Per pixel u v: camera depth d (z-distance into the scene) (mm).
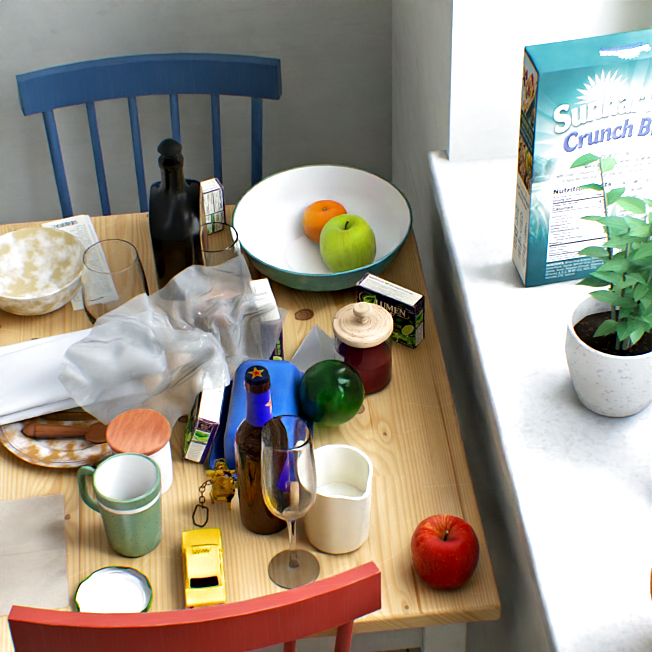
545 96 1854
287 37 2718
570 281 2038
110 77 2538
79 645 1767
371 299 2181
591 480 1797
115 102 2763
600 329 1801
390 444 2069
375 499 2003
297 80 2772
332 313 2251
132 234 2387
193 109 2788
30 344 2145
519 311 2000
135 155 2613
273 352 2163
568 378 1914
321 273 2302
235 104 2790
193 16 2675
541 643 1855
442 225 2158
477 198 2163
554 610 1670
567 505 1772
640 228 1702
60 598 1904
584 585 1693
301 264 2317
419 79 2448
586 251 1804
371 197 2368
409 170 2665
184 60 2528
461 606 1881
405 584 1907
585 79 1850
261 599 1765
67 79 2522
